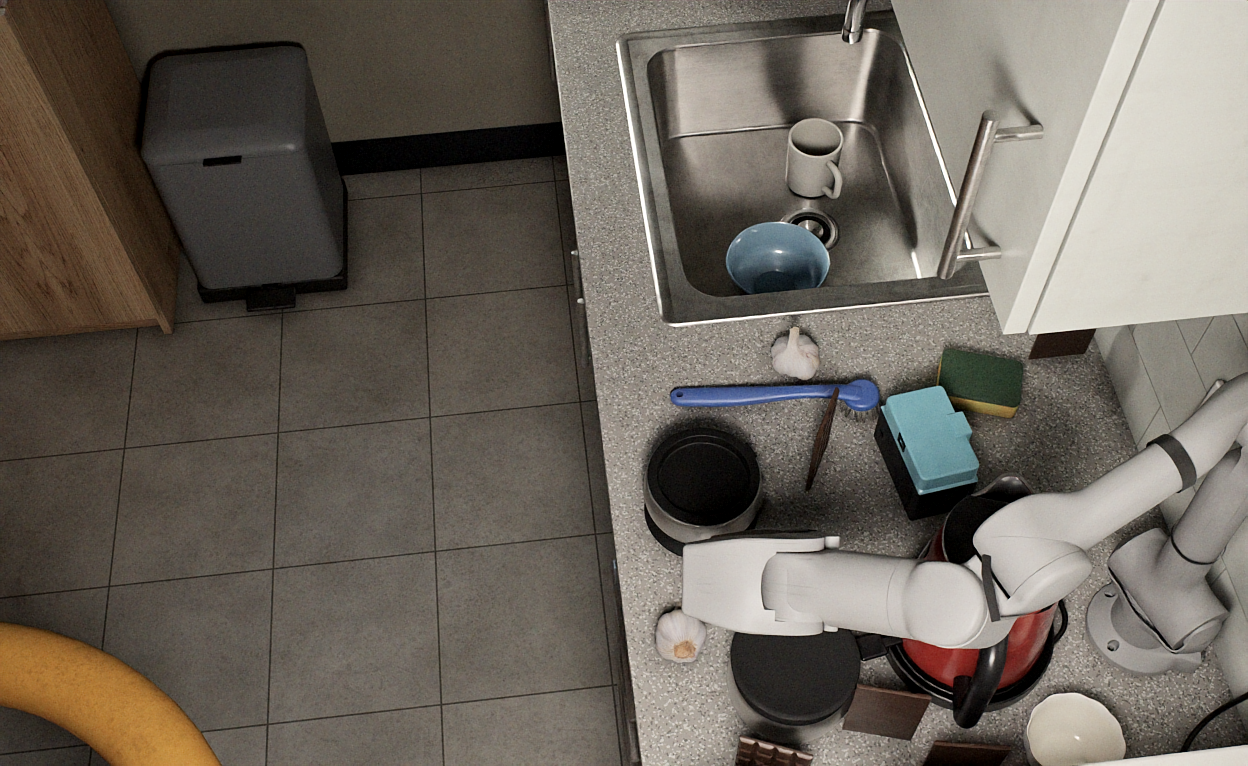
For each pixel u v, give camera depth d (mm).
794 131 1976
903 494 1517
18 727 2332
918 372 1631
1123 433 1578
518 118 2971
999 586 1042
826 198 2014
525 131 3002
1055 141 871
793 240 1914
